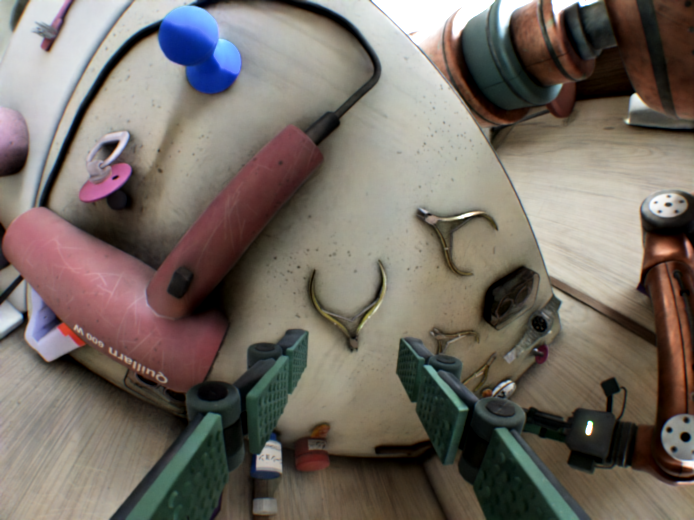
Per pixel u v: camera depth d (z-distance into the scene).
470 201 0.184
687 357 0.071
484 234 0.201
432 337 0.236
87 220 0.114
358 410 0.261
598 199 0.416
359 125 0.142
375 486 0.291
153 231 0.133
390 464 0.363
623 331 0.249
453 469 0.349
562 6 0.181
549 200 0.565
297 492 0.215
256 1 0.094
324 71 0.124
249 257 0.158
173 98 0.107
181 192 0.130
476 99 0.444
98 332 0.080
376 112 0.141
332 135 0.141
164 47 0.063
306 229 0.161
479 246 0.204
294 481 0.229
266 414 0.059
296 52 0.115
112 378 0.165
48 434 0.073
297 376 0.098
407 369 0.103
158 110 0.107
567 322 0.365
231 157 0.131
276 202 0.117
